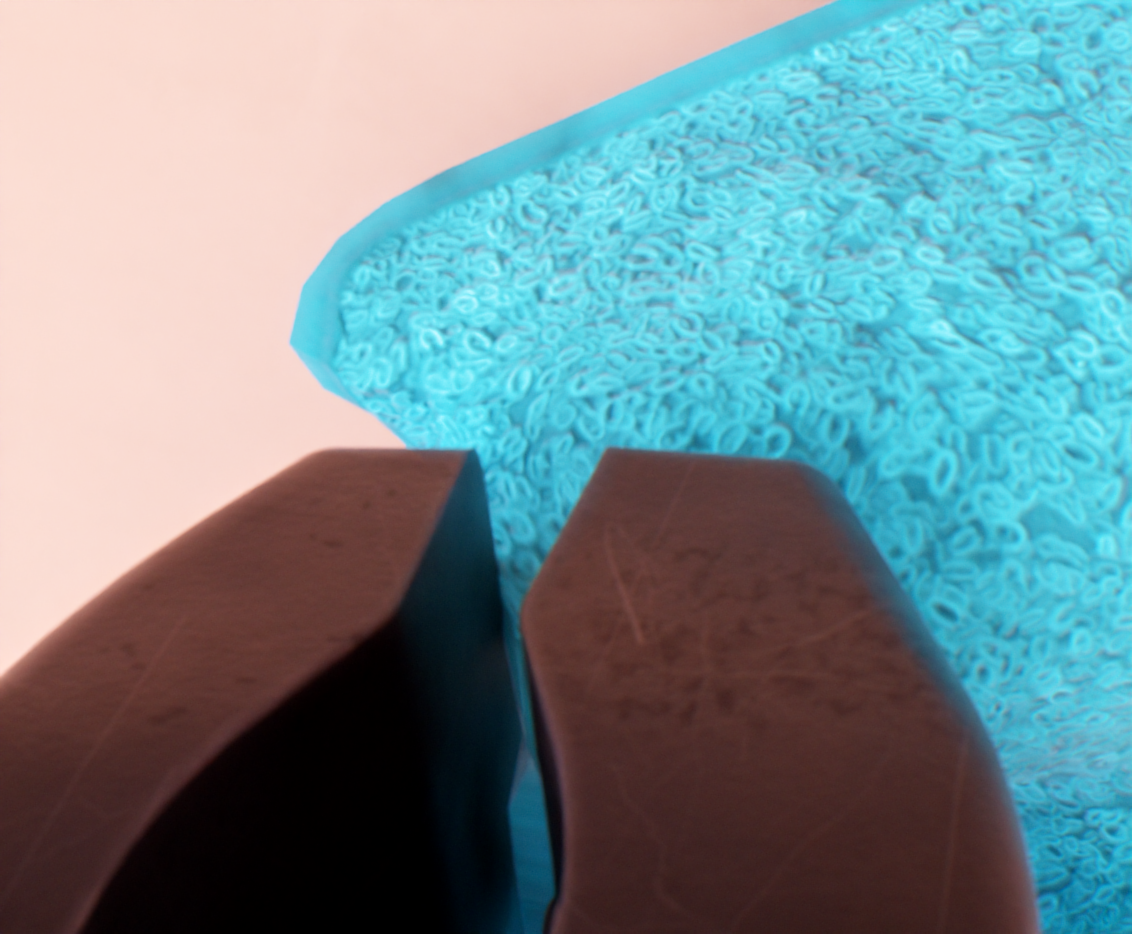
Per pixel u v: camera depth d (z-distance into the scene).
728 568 0.131
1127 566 0.158
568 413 0.167
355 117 0.228
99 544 0.242
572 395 0.168
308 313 0.184
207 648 0.132
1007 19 0.181
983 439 0.159
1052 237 0.166
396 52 0.225
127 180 0.238
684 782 0.111
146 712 0.126
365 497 0.149
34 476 0.244
